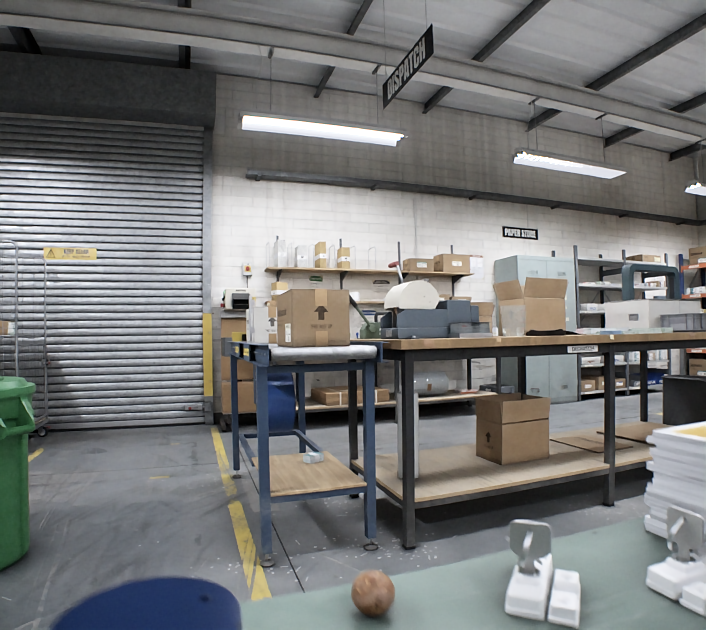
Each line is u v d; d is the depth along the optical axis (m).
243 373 4.843
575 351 2.220
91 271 4.514
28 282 4.327
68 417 4.417
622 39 4.347
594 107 5.164
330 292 1.829
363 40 4.227
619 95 5.454
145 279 4.677
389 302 2.191
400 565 1.785
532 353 2.137
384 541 2.011
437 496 1.966
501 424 2.375
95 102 4.231
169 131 4.768
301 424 3.120
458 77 4.581
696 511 0.315
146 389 4.667
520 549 0.272
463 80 4.539
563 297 2.725
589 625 0.239
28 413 1.754
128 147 4.640
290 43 4.038
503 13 4.027
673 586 0.256
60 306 4.417
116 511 2.354
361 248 5.481
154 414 4.677
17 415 1.757
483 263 6.006
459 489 2.024
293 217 5.234
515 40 4.477
